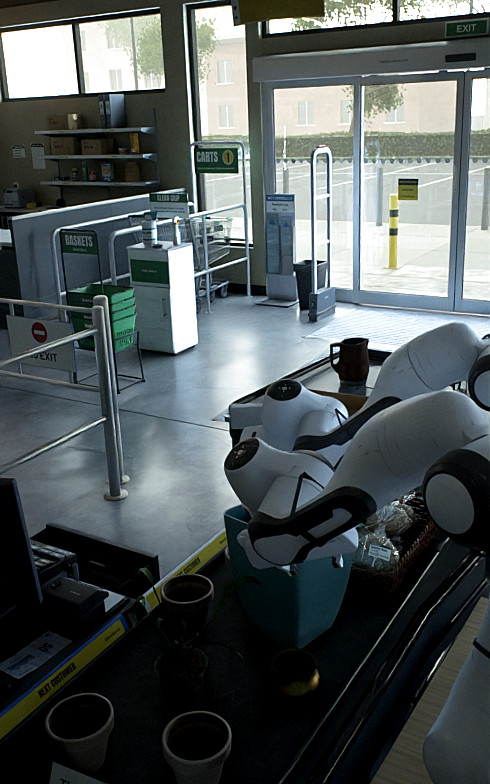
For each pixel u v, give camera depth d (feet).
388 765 4.525
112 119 28.939
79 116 30.418
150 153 29.328
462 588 6.163
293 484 3.966
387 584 5.746
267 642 5.469
